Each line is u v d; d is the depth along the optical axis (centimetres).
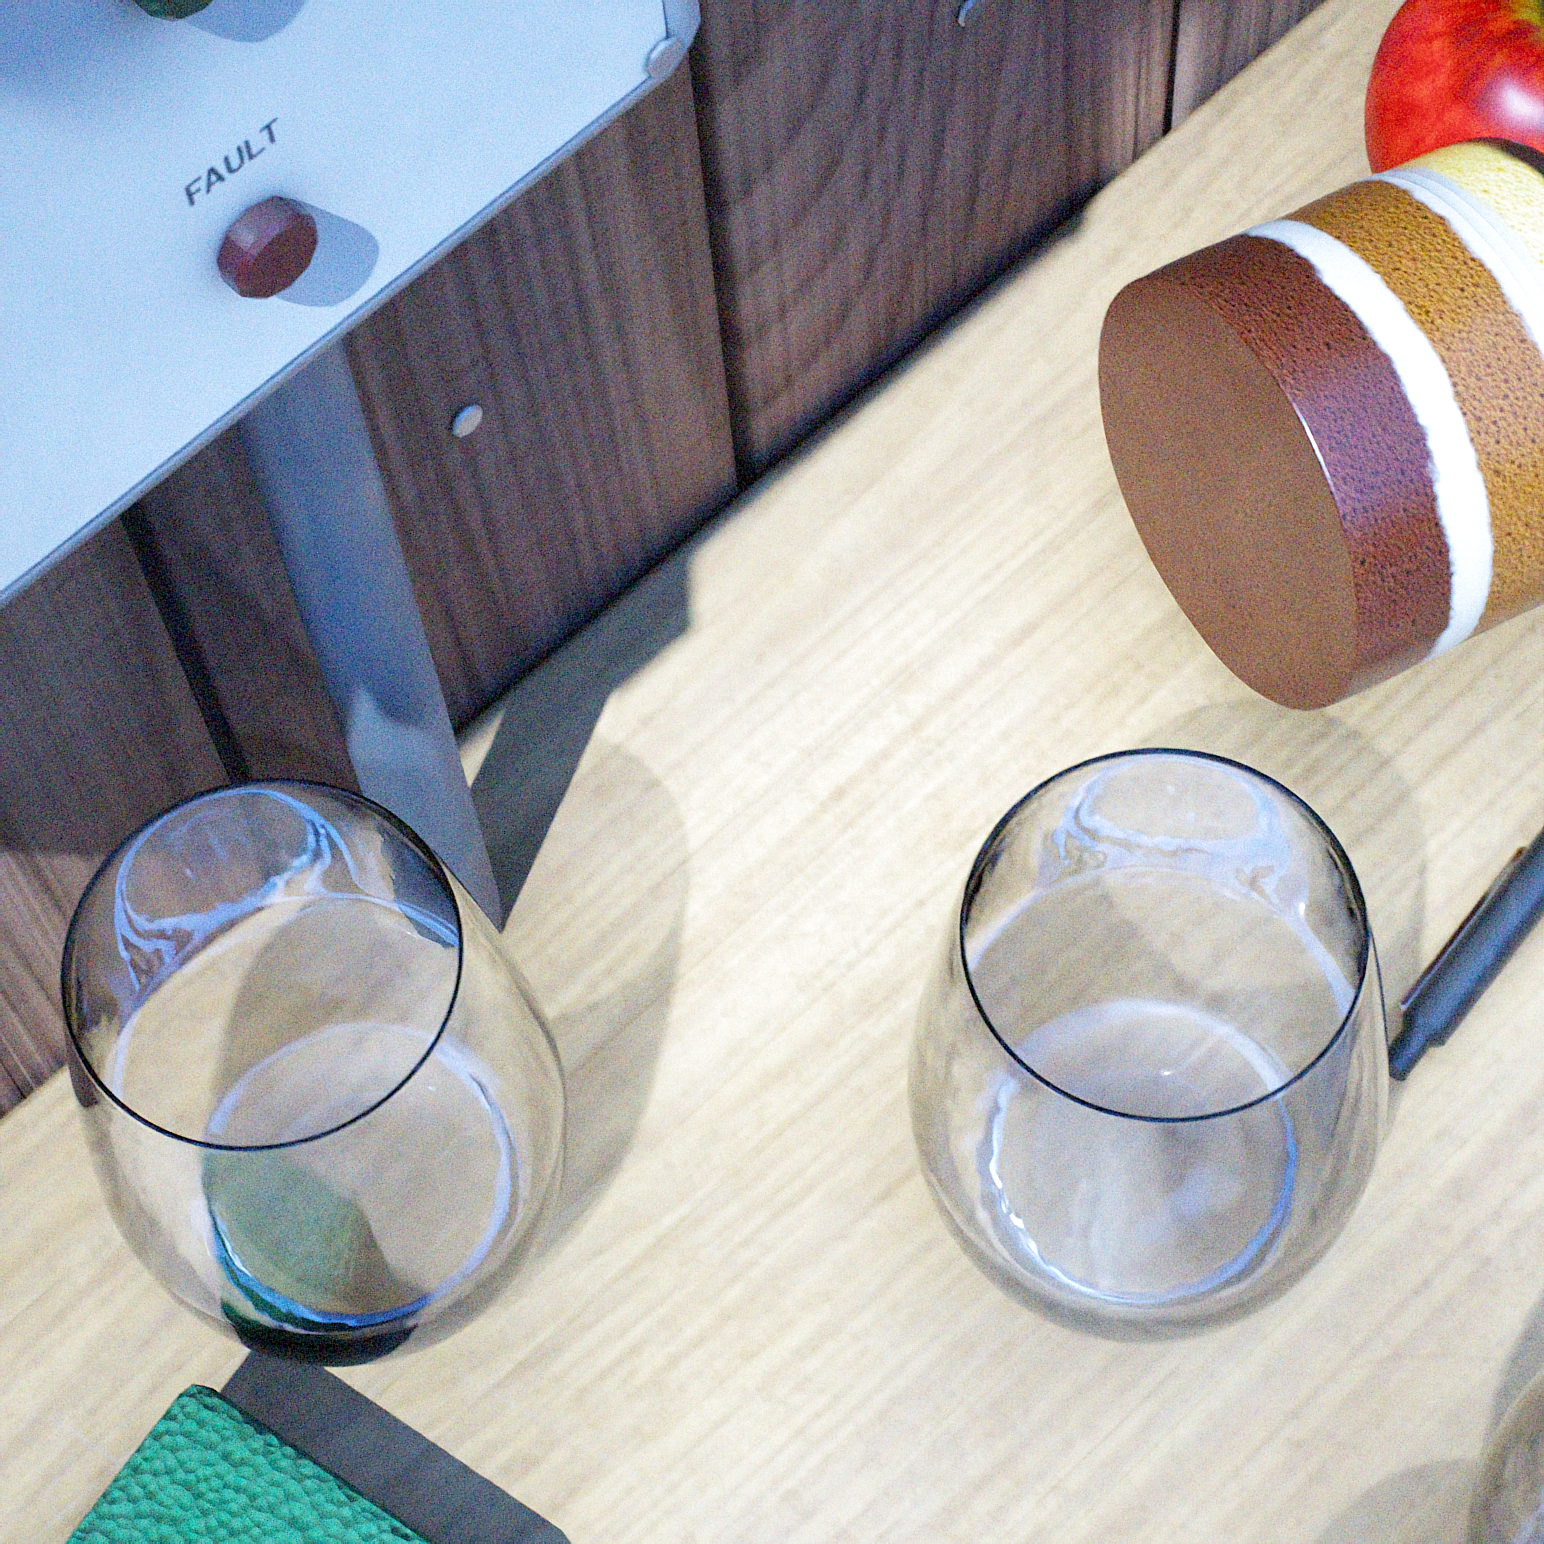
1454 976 67.2
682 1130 67.5
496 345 63.0
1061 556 72.4
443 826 64.1
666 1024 68.5
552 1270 66.5
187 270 40.4
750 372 71.0
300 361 43.5
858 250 70.7
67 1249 67.1
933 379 74.3
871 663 71.6
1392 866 69.2
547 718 71.4
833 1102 67.6
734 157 64.7
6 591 42.2
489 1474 64.9
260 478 53.6
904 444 73.7
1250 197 75.9
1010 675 71.3
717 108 63.4
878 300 72.8
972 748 70.7
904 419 73.9
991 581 72.2
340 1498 61.5
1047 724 70.8
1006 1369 65.3
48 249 38.4
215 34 38.0
